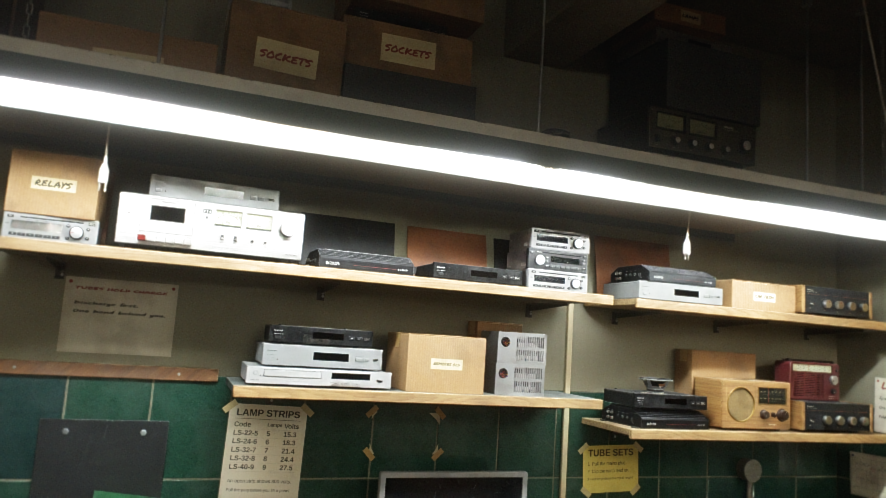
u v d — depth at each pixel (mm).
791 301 2270
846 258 2675
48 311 1764
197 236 1644
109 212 1816
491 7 2292
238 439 1891
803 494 2548
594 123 2388
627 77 2287
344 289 2033
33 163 1552
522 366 1947
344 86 1766
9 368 1714
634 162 1635
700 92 2133
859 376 2572
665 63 2108
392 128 1420
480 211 2208
